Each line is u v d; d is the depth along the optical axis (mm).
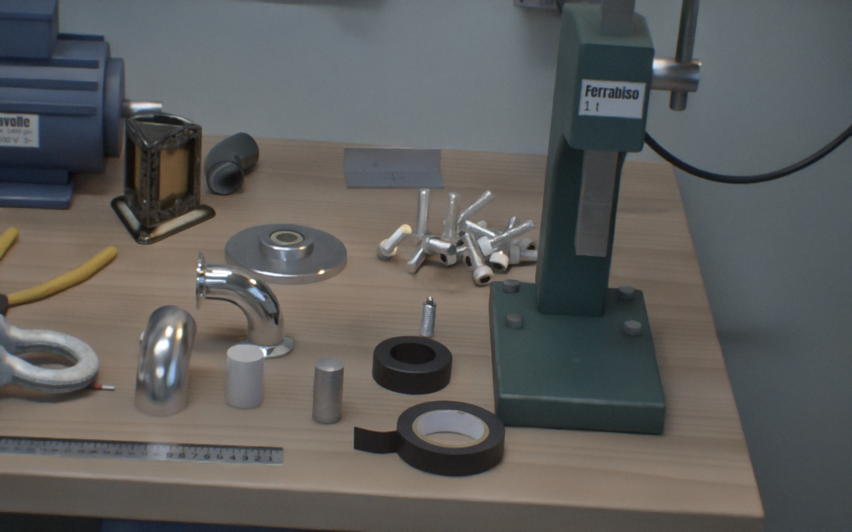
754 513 1750
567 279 1959
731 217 2421
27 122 2142
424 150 2302
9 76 2144
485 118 2371
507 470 1784
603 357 1906
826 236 2430
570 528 1755
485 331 2001
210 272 1907
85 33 2330
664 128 2375
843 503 2580
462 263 2127
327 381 1815
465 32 2328
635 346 1929
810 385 2512
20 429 1791
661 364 1966
